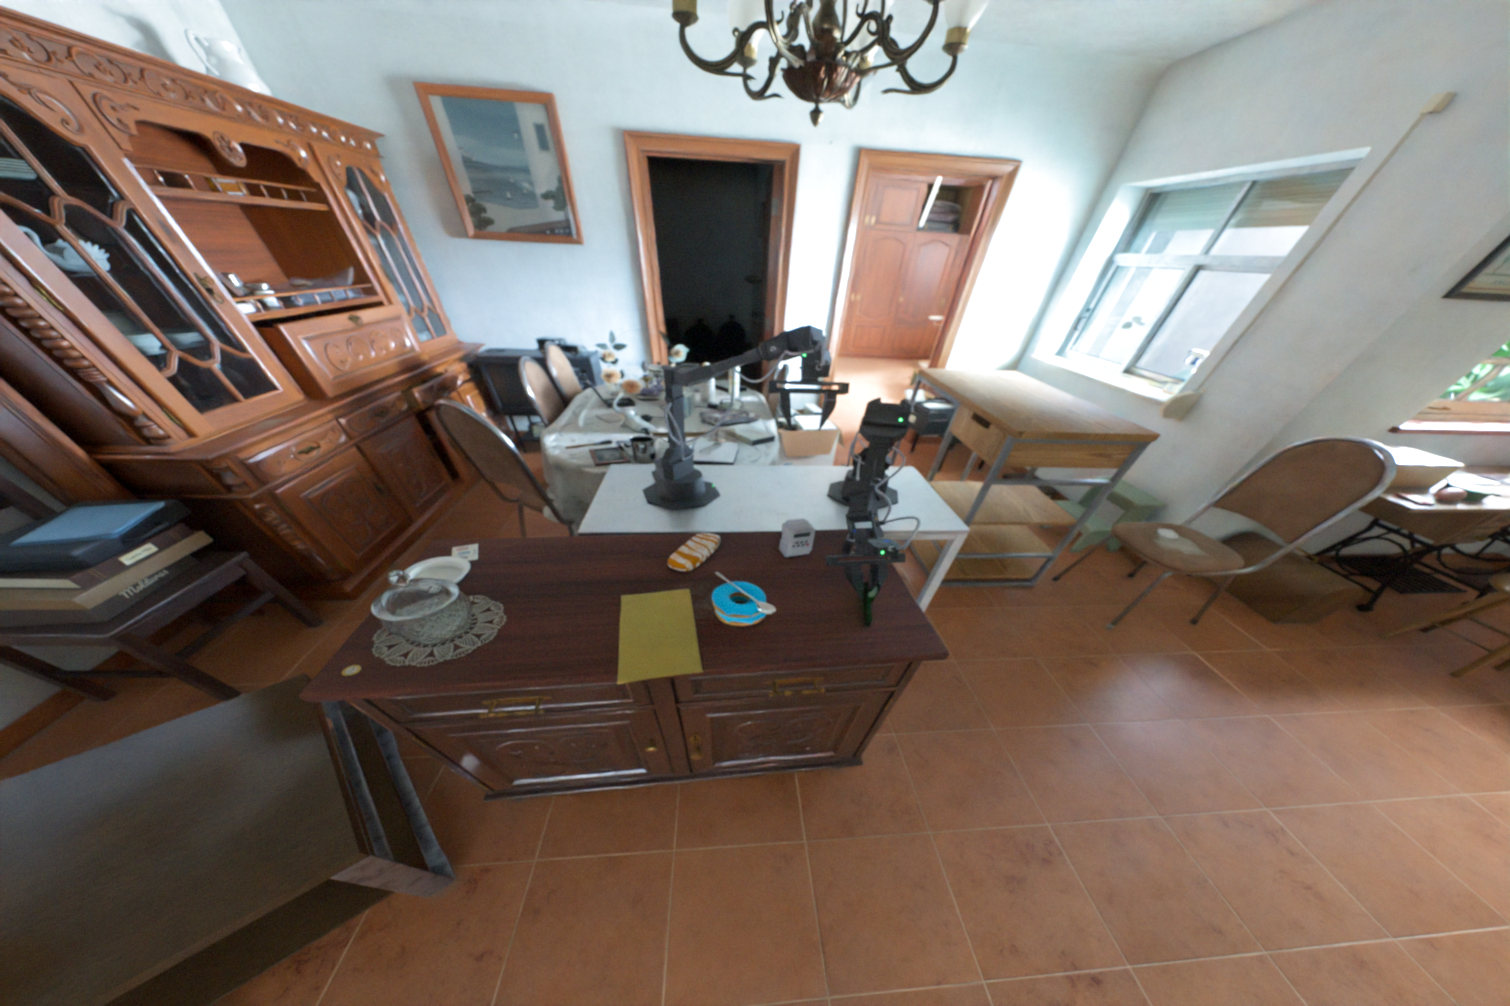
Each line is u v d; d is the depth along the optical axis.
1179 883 1.159
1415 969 1.036
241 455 1.476
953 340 3.162
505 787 1.138
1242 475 1.960
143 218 1.292
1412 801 1.372
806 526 0.970
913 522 1.248
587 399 2.253
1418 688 1.757
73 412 1.260
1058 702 1.622
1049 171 2.507
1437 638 2.011
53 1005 0.634
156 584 1.318
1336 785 1.404
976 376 2.186
